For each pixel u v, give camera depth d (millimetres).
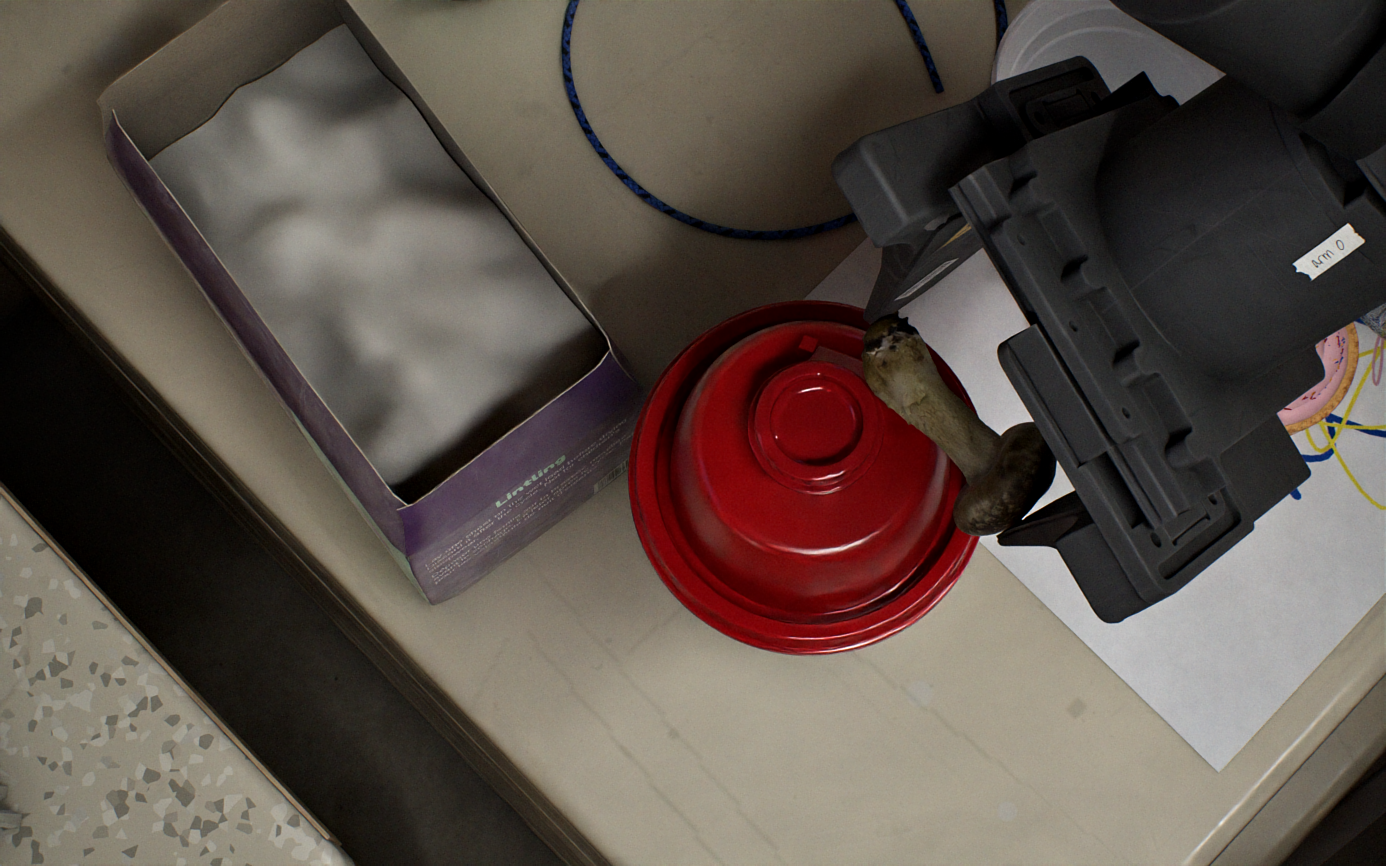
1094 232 501
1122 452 493
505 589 822
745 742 807
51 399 1797
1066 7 765
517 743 810
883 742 806
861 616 667
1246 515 526
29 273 1048
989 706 809
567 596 821
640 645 816
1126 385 491
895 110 863
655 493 678
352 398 785
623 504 829
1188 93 784
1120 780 801
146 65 760
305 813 871
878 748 806
